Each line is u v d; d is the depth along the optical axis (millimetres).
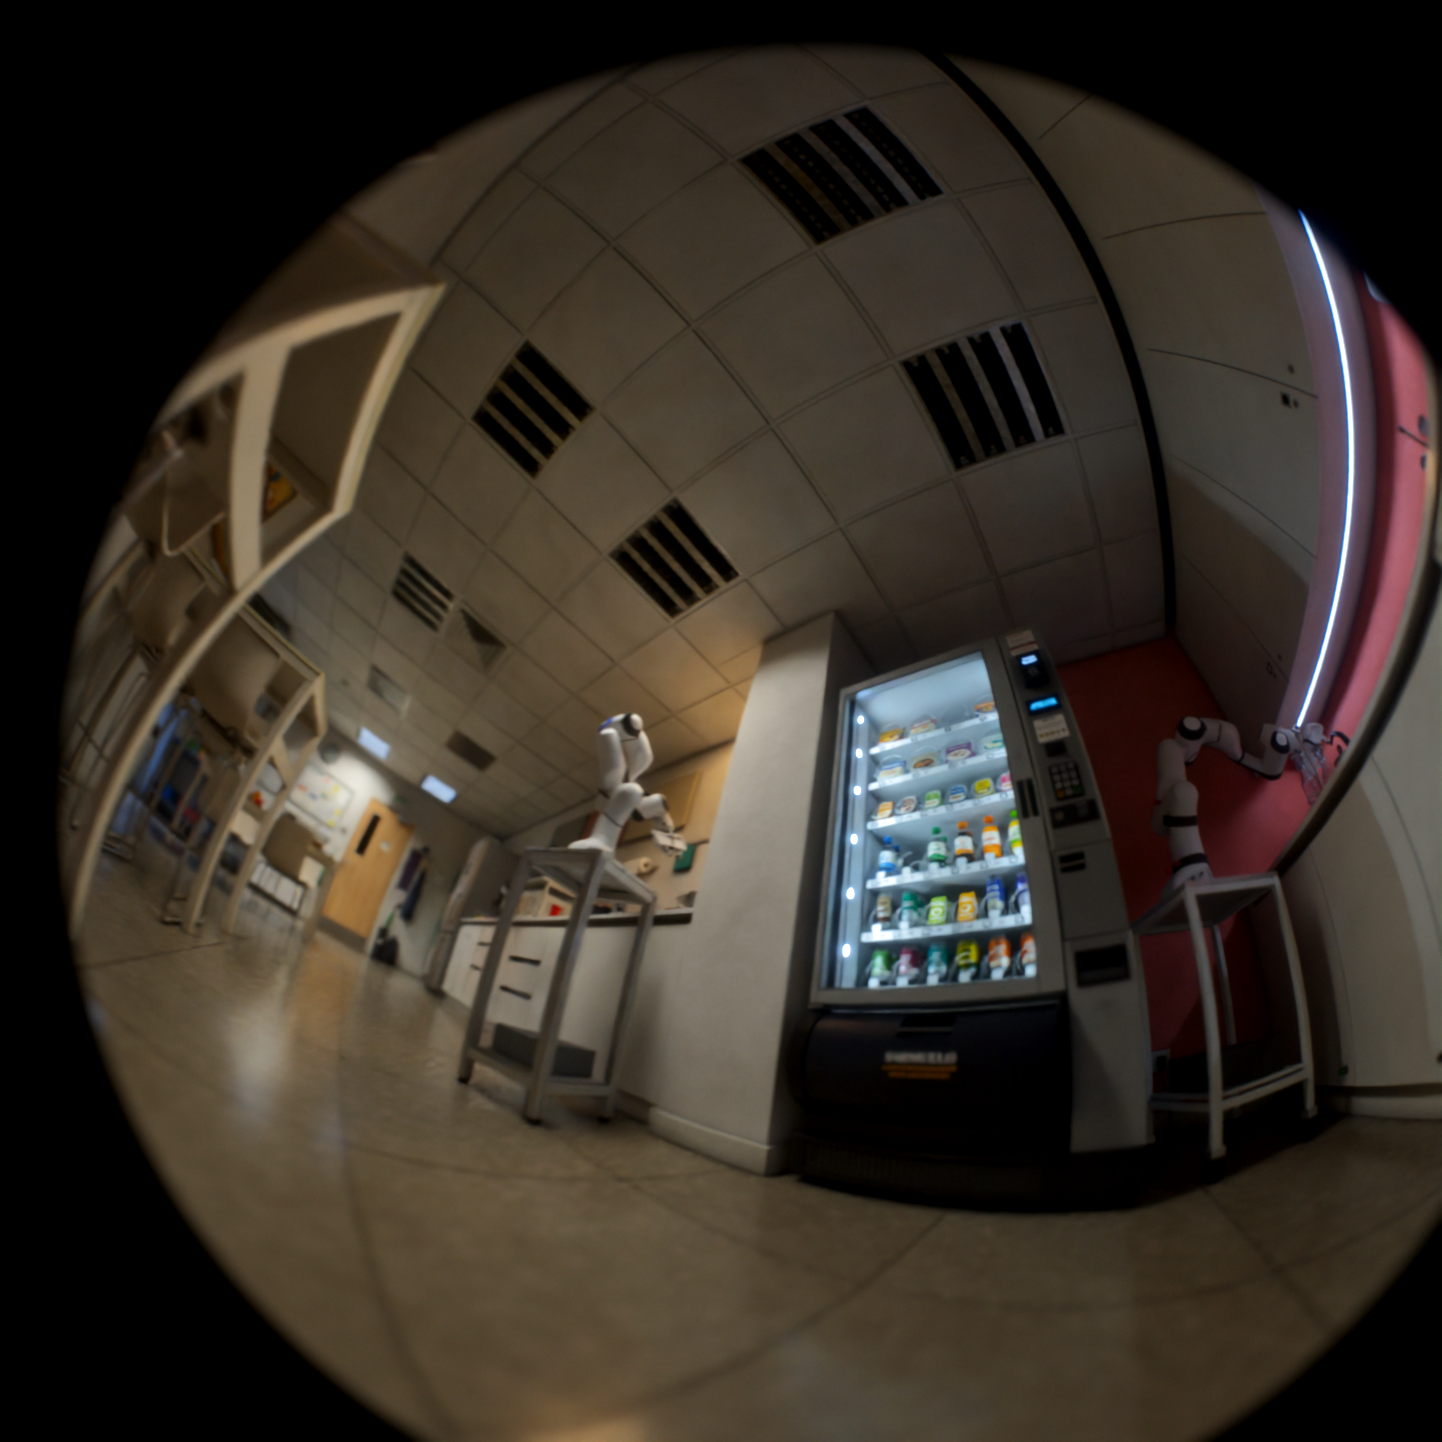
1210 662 1608
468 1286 164
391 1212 205
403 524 1690
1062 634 2209
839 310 1015
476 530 1841
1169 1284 196
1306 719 1074
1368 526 402
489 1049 1041
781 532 1944
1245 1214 263
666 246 725
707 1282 348
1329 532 510
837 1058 984
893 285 894
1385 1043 285
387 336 193
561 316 925
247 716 616
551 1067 970
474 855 4023
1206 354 507
